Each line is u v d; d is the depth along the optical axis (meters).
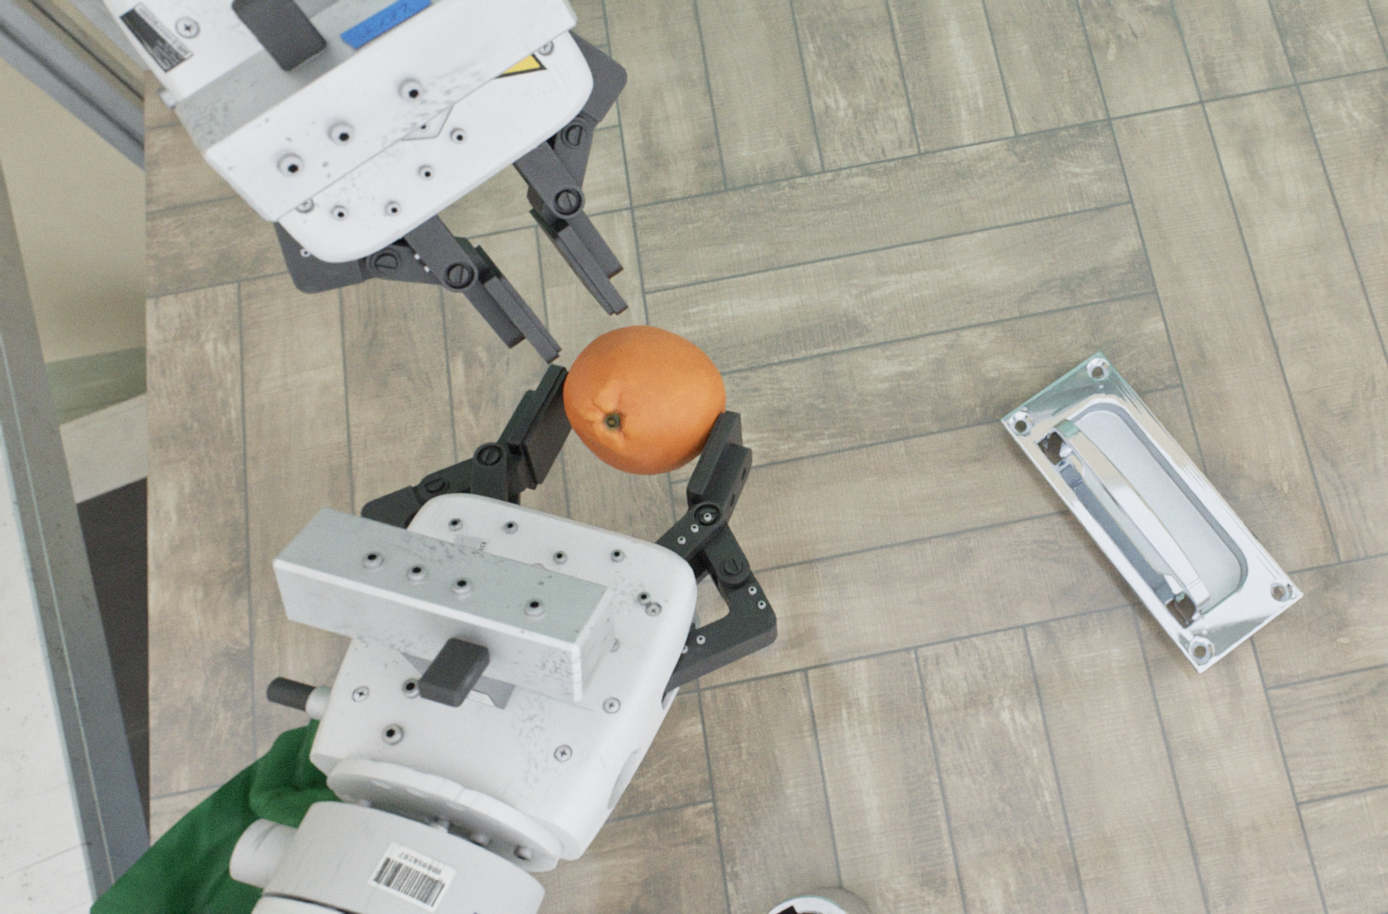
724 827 0.567
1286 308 0.634
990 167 0.662
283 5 0.282
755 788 0.572
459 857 0.365
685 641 0.435
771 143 0.670
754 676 0.587
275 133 0.290
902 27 0.689
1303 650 0.583
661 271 0.650
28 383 0.691
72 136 1.155
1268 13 0.686
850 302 0.642
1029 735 0.576
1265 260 0.642
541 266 0.653
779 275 0.647
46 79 0.913
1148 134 0.666
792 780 0.573
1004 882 0.557
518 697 0.397
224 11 0.328
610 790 0.401
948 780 0.571
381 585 0.347
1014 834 0.563
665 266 0.651
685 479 0.616
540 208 0.419
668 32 0.693
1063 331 0.634
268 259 0.658
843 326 0.638
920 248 0.650
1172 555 0.553
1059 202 0.655
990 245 0.649
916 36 0.687
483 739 0.389
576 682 0.350
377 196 0.369
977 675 0.584
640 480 0.617
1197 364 0.627
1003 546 0.602
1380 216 0.648
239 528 0.615
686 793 0.572
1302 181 0.655
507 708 0.395
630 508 0.613
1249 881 0.554
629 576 0.424
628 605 0.418
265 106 0.289
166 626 0.602
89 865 0.583
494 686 0.377
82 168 1.202
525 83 0.377
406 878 0.356
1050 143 0.666
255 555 0.611
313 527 0.359
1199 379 0.624
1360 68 0.674
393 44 0.294
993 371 0.628
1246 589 0.578
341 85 0.293
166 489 0.622
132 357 1.556
